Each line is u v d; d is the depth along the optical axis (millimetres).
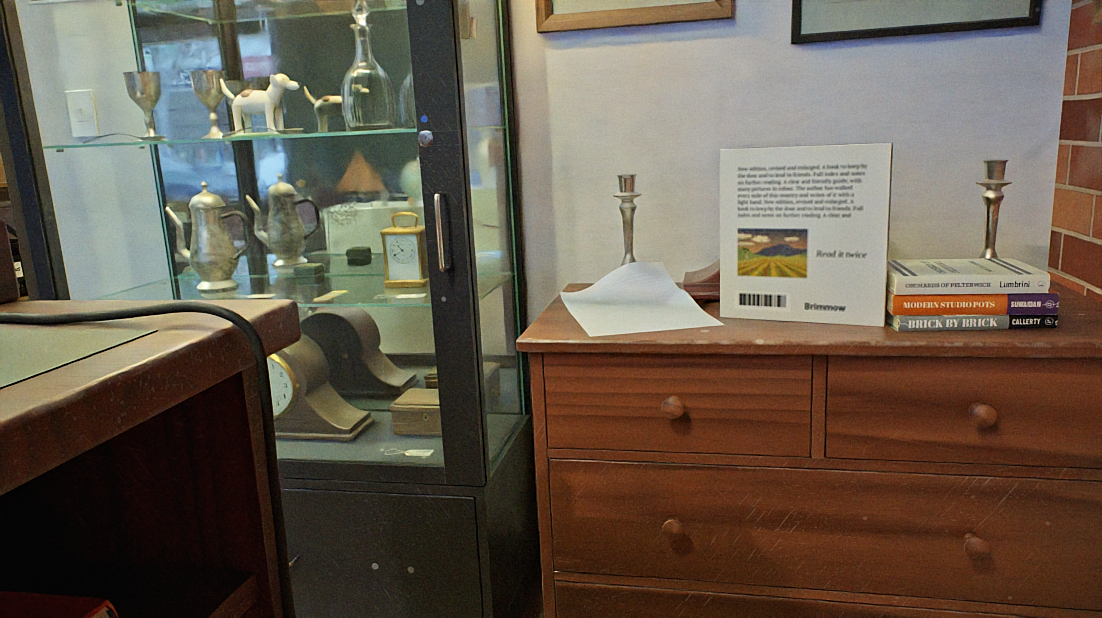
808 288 1189
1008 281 1090
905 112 1651
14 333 469
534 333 1214
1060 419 1078
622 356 1183
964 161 1649
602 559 1262
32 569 557
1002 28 1584
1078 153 1521
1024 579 1134
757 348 1115
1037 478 1103
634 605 1267
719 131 1733
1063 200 1585
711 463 1192
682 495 1211
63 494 557
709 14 1662
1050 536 1114
